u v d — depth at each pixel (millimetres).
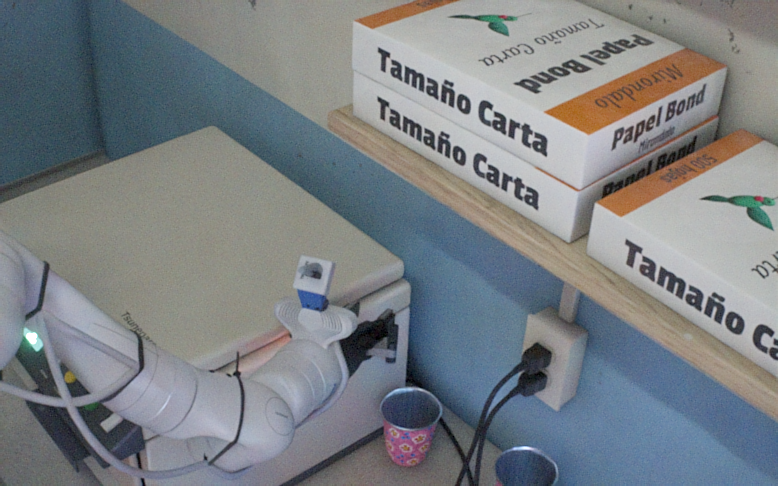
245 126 1695
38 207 1395
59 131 2144
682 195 821
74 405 778
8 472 1372
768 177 852
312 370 1043
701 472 1161
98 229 1357
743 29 909
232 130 1735
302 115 1547
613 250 810
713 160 870
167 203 1415
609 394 1239
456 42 918
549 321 1241
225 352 1180
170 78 1849
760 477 1089
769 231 783
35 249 1314
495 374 1408
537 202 858
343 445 1419
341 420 1386
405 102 942
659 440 1198
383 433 1475
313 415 1070
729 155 879
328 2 1394
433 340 1495
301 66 1501
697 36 953
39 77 2048
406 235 1450
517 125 843
